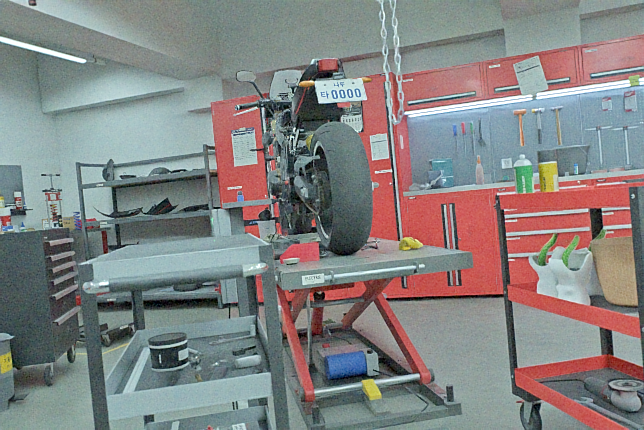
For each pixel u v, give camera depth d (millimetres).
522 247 4910
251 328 1959
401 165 5263
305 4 5743
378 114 5260
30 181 6691
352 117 5341
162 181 6588
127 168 6789
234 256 1329
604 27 5038
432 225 5155
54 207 6308
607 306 1926
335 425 2416
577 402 1955
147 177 6014
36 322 3481
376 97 5258
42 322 3486
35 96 6857
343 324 4113
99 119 6885
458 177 5501
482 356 3329
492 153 5395
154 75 6374
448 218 5105
